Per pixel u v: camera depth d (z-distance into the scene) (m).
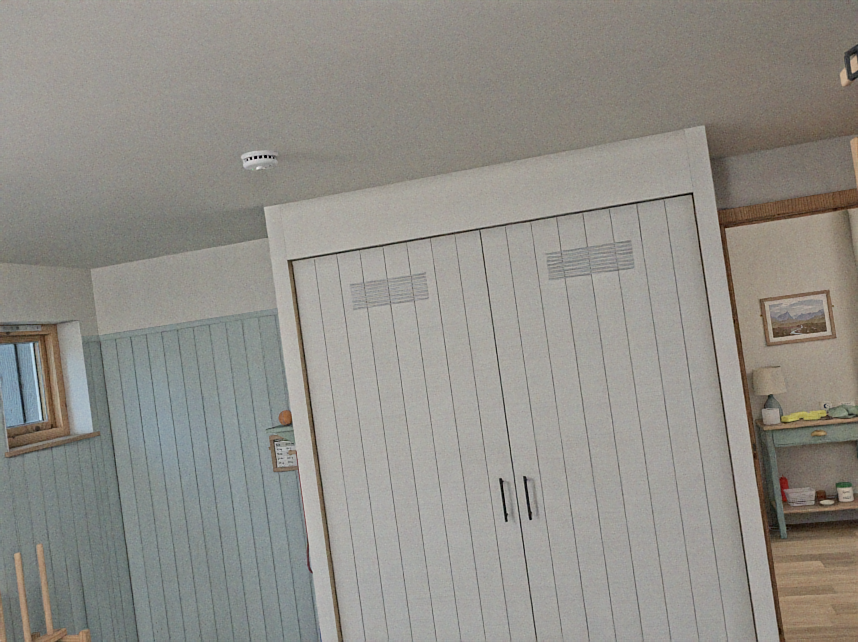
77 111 1.869
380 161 2.809
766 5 1.793
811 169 3.593
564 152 3.062
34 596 3.762
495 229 3.167
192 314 4.334
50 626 3.615
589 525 3.094
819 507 5.591
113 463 4.442
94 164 2.343
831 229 5.869
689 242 2.994
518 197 3.106
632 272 3.044
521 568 3.158
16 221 2.974
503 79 2.069
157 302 4.383
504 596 3.177
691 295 2.994
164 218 3.307
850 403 5.773
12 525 3.694
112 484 4.409
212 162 2.506
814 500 5.674
